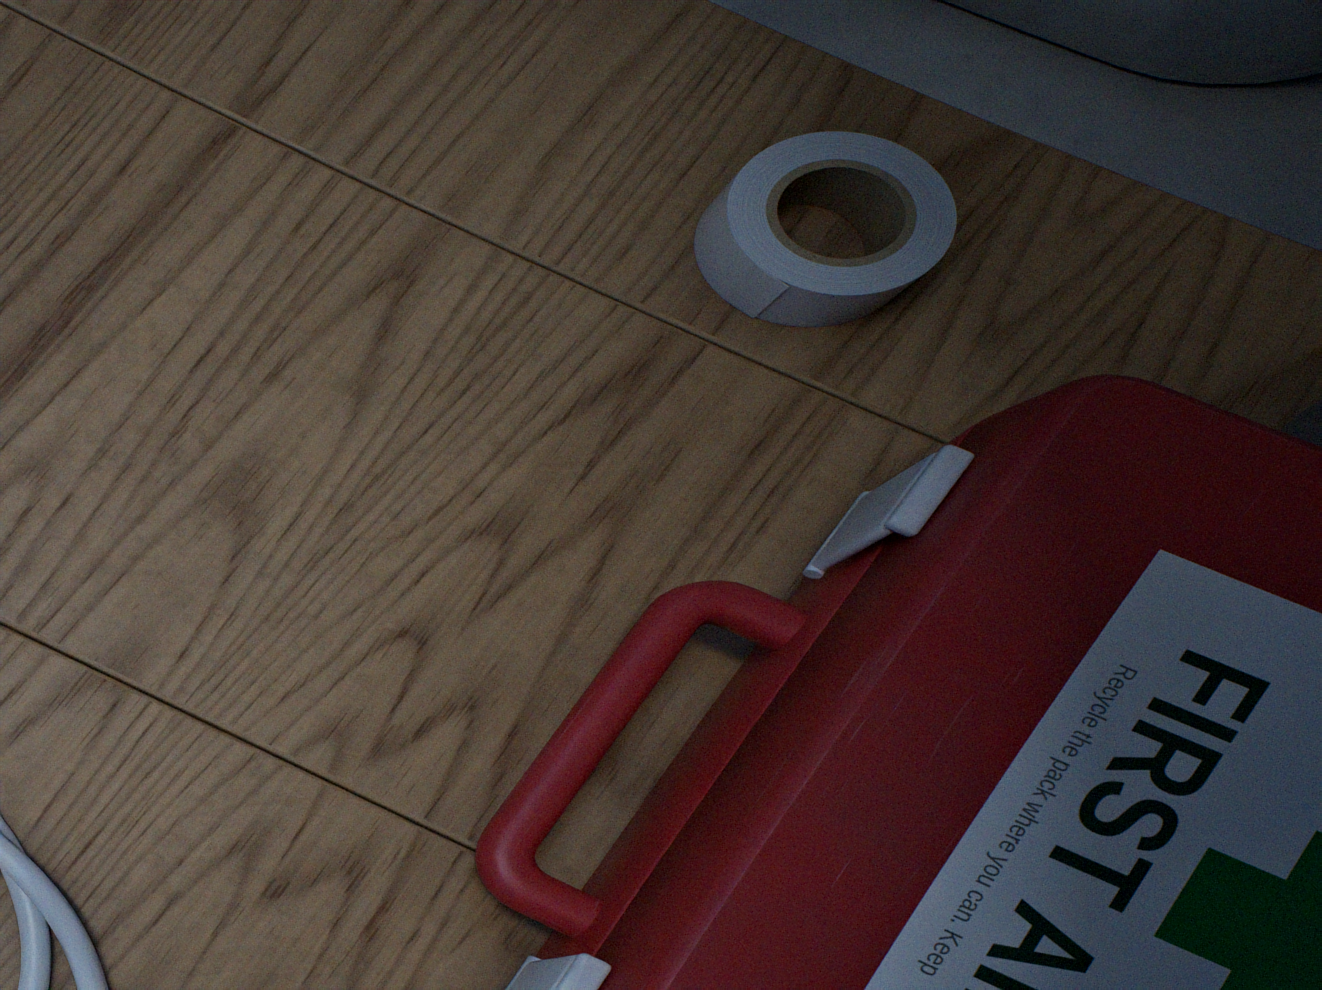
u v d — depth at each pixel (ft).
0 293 1.466
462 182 1.537
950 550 1.167
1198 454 1.196
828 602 1.293
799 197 1.545
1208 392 1.536
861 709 1.123
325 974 1.319
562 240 1.529
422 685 1.397
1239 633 1.159
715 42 1.599
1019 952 1.082
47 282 1.473
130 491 1.424
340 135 1.540
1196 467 1.194
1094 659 1.145
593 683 1.304
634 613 1.432
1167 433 1.199
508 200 1.536
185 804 1.349
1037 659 1.143
